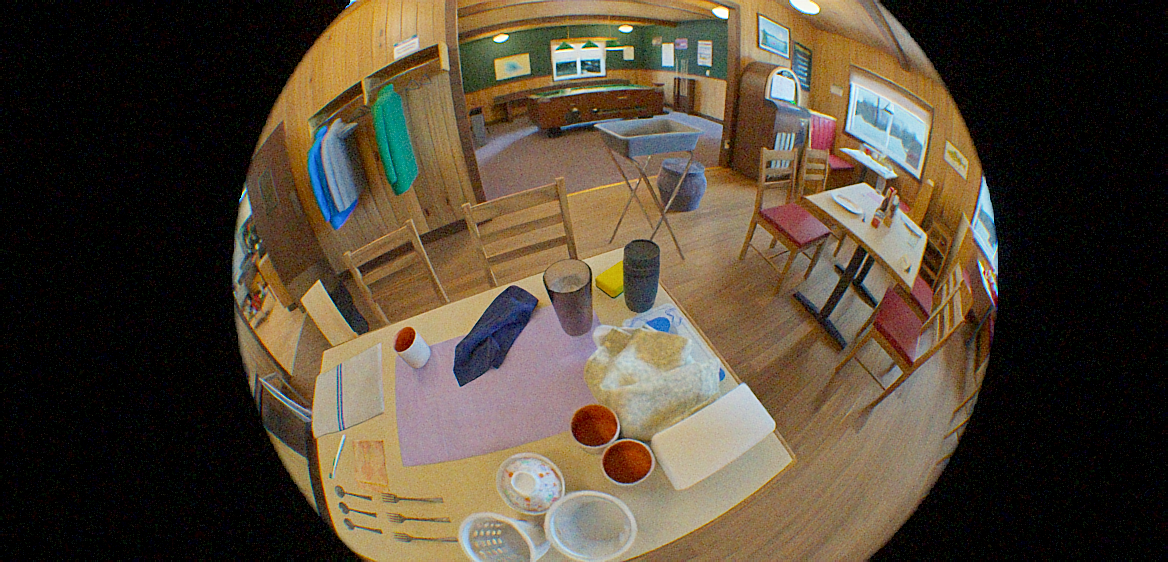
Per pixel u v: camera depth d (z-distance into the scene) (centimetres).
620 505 26.5
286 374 88.8
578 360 58.1
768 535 63.9
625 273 60.3
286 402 57.4
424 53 109.9
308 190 117.1
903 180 206.8
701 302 168.1
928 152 137.9
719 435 37.9
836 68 222.7
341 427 36.0
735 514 77.2
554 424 47.5
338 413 38.6
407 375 52.5
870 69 163.3
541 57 557.5
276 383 66.7
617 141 133.5
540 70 584.0
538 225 108.2
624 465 41.5
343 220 127.0
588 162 340.0
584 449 40.3
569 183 294.3
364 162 146.3
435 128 167.2
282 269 114.6
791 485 81.1
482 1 185.6
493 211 97.8
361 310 164.2
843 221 100.3
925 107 101.0
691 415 42.6
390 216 189.9
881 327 88.9
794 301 164.2
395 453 37.0
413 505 28.8
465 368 55.6
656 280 61.1
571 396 51.9
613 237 208.8
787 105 225.3
